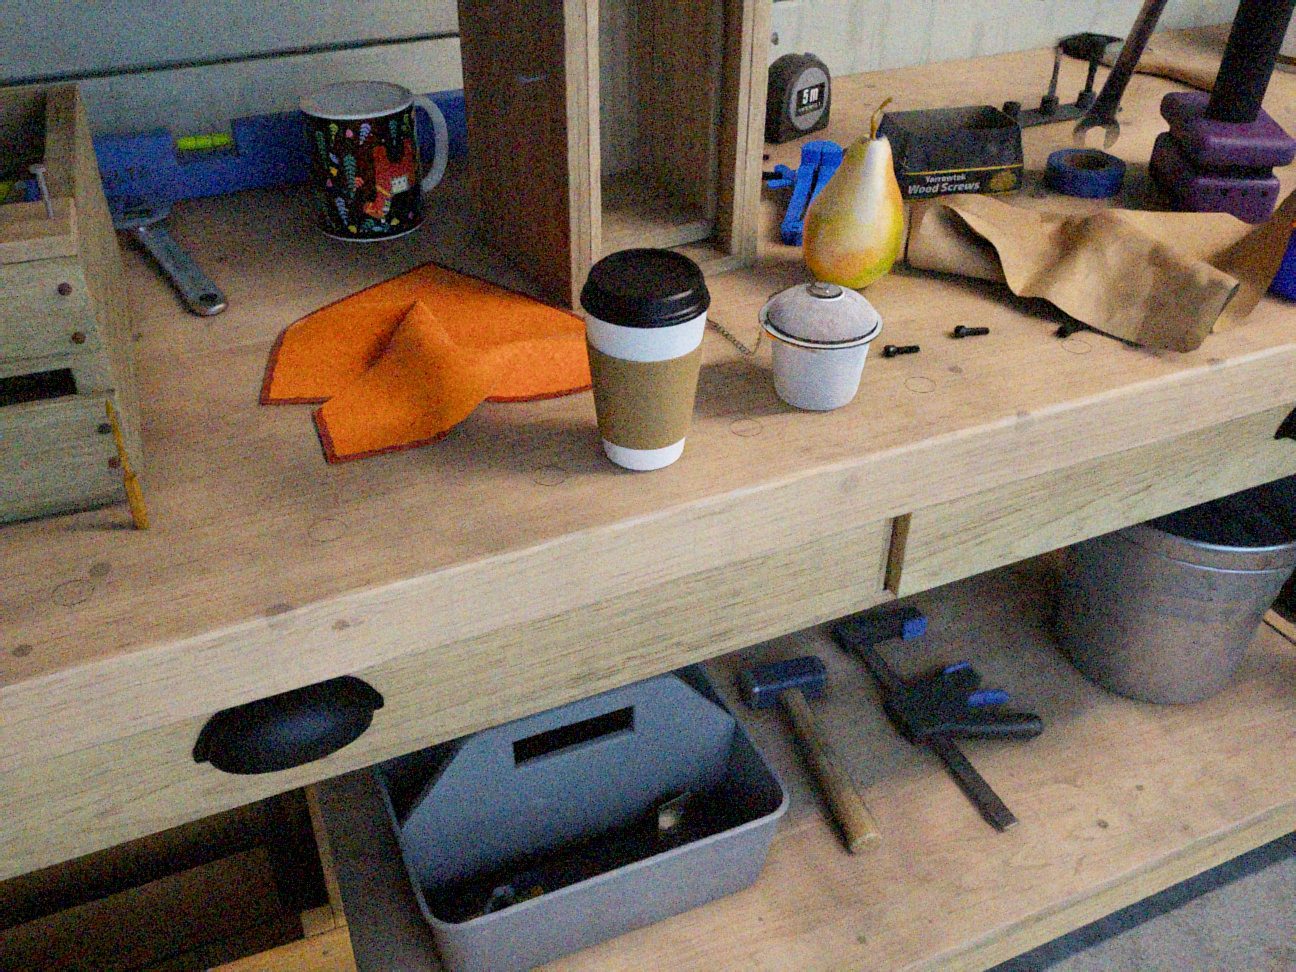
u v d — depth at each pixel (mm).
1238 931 1479
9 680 533
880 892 1227
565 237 800
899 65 1299
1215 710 1438
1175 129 965
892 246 825
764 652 1514
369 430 697
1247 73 909
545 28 740
